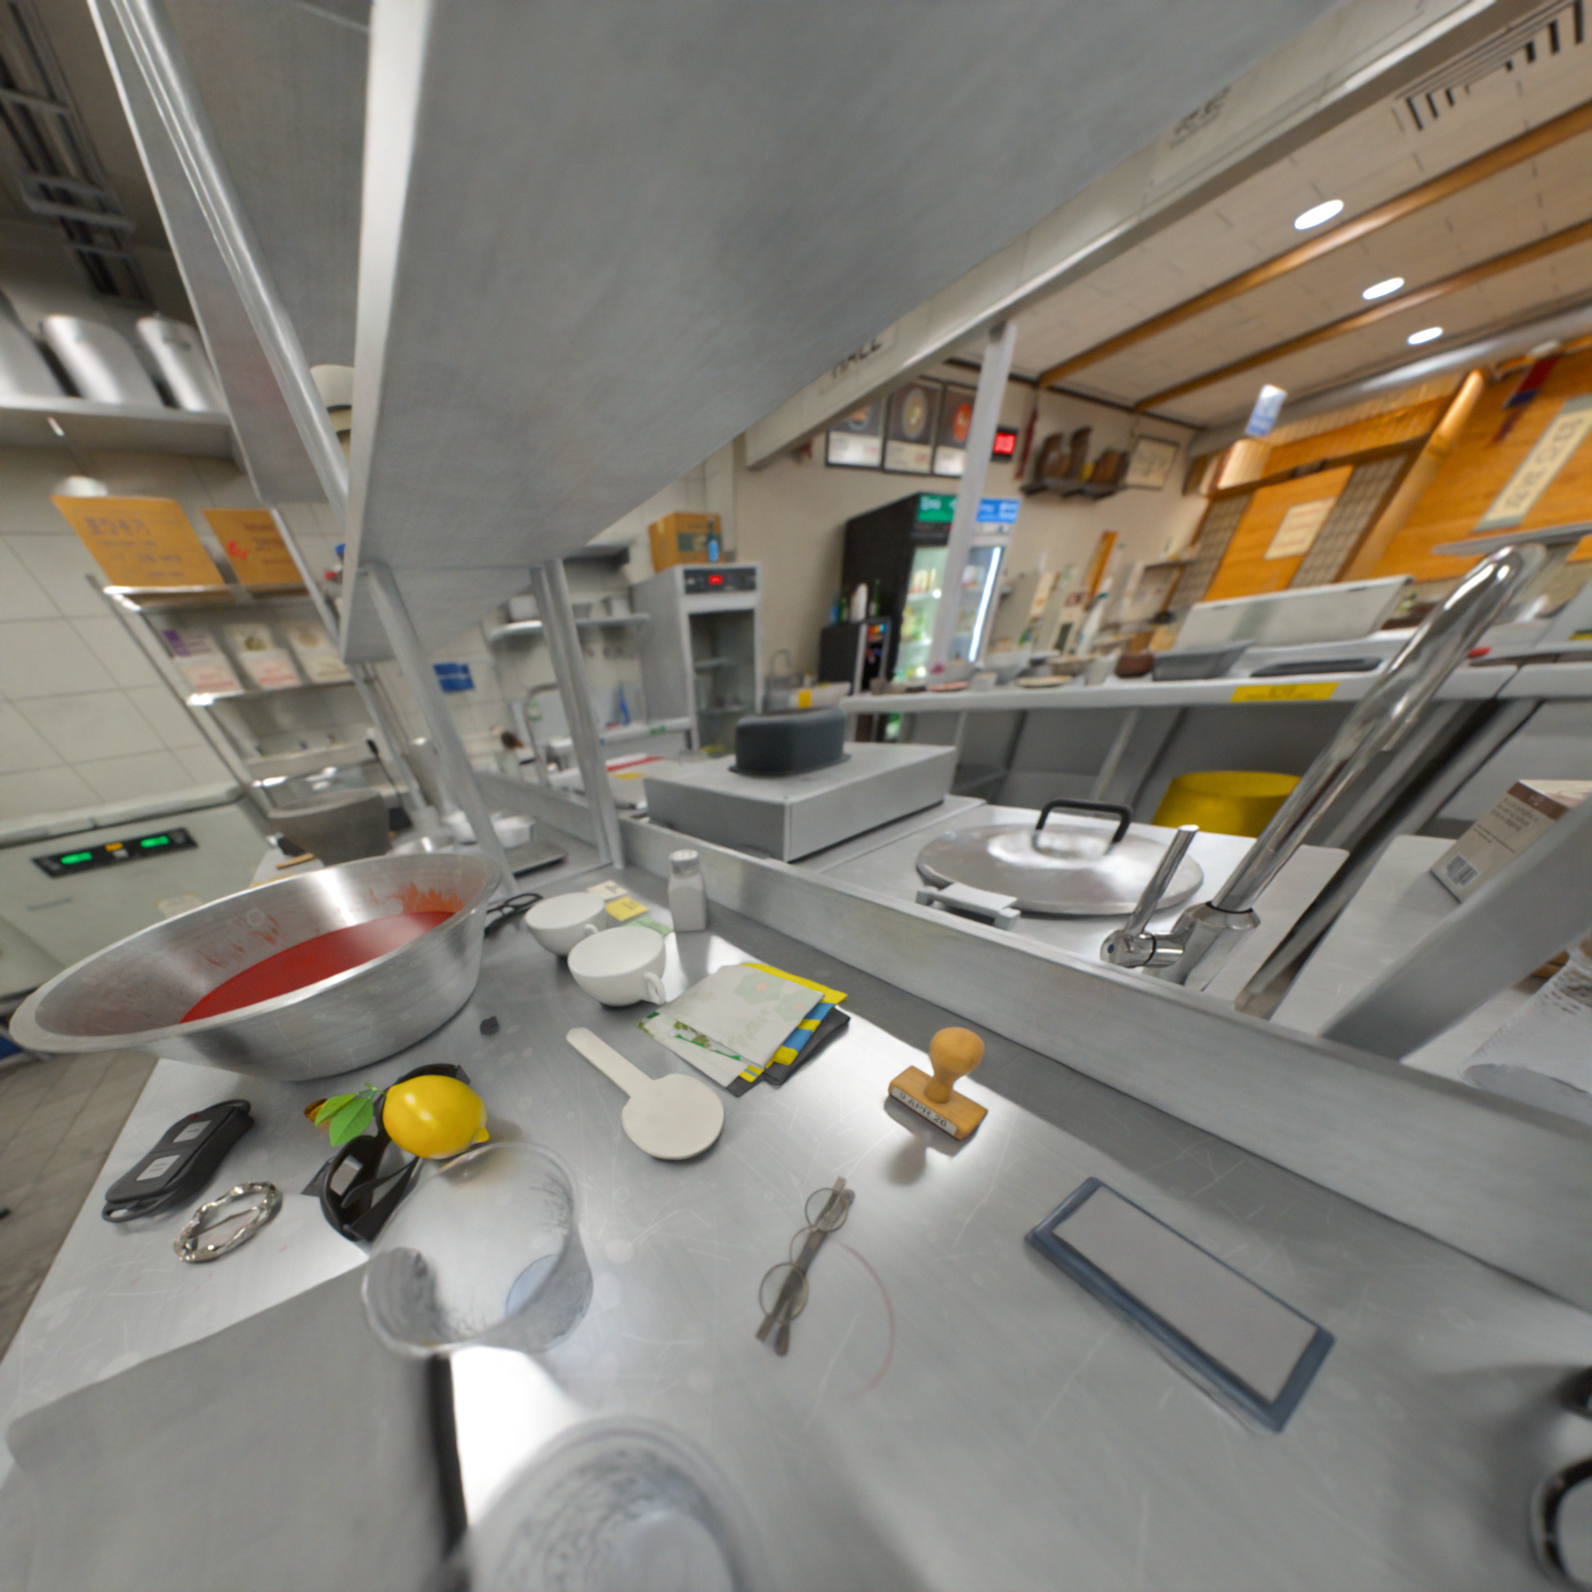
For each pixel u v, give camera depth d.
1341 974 0.378
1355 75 1.133
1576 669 0.928
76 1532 0.184
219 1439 0.202
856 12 0.115
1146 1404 0.189
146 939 0.450
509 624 2.652
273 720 2.426
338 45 0.365
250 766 2.183
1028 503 4.297
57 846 1.802
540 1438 0.203
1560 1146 0.182
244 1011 0.298
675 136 0.136
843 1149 0.301
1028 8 0.119
